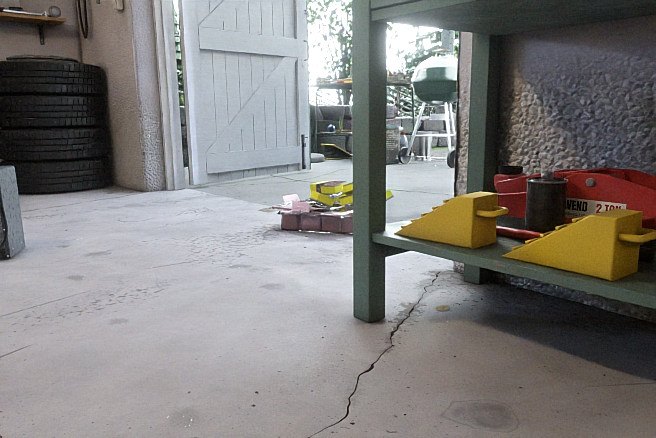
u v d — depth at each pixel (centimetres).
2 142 335.3
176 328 126.6
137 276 167.3
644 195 105.4
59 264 182.1
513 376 101.9
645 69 121.0
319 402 93.7
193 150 351.5
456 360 108.6
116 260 185.8
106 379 103.2
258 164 395.0
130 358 111.6
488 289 150.4
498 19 116.2
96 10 363.6
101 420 89.6
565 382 99.5
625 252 88.8
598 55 127.9
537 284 147.1
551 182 111.5
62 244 209.7
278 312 135.7
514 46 143.3
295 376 103.0
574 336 119.2
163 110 340.3
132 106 340.4
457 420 87.9
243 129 383.9
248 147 389.2
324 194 243.6
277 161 409.0
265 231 226.6
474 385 98.8
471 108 147.9
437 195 313.4
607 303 133.9
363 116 119.7
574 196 115.6
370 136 119.5
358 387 98.6
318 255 188.0
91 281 163.0
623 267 89.2
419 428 85.8
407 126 659.3
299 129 423.0
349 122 603.0
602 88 128.4
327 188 240.9
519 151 145.9
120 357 112.2
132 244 207.9
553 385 98.5
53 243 211.5
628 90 124.1
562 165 137.8
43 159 335.1
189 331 124.7
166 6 332.8
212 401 94.7
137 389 99.2
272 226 236.3
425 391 96.9
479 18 114.4
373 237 123.8
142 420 89.3
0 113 331.2
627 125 125.3
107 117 376.5
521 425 86.4
